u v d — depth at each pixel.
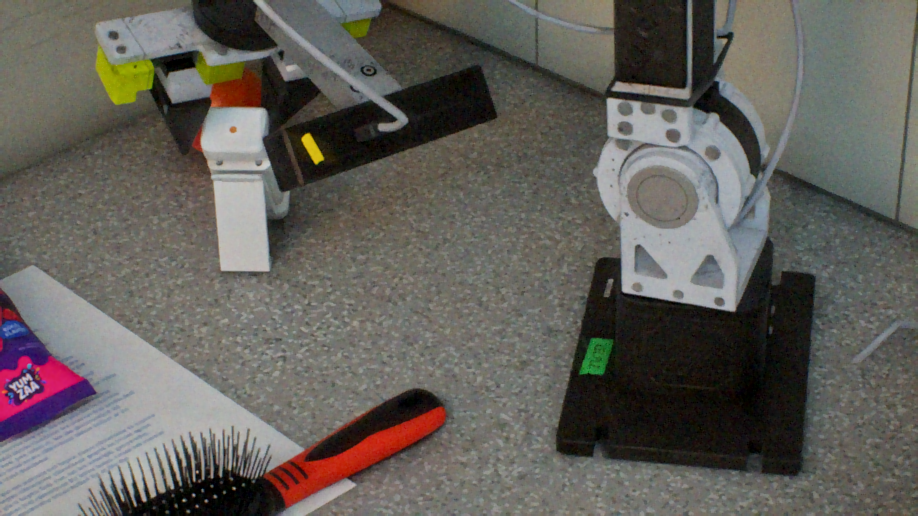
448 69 1.516
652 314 1.151
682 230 1.122
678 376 1.171
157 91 1.232
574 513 1.109
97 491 1.132
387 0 1.607
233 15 1.174
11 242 1.339
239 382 1.211
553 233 1.334
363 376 1.213
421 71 1.514
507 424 1.173
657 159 1.104
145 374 1.218
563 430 1.152
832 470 1.134
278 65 1.240
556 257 1.311
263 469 1.144
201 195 1.381
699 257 1.127
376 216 1.355
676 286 1.141
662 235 1.128
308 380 1.211
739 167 1.109
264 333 1.251
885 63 1.286
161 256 1.322
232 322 1.261
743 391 1.169
